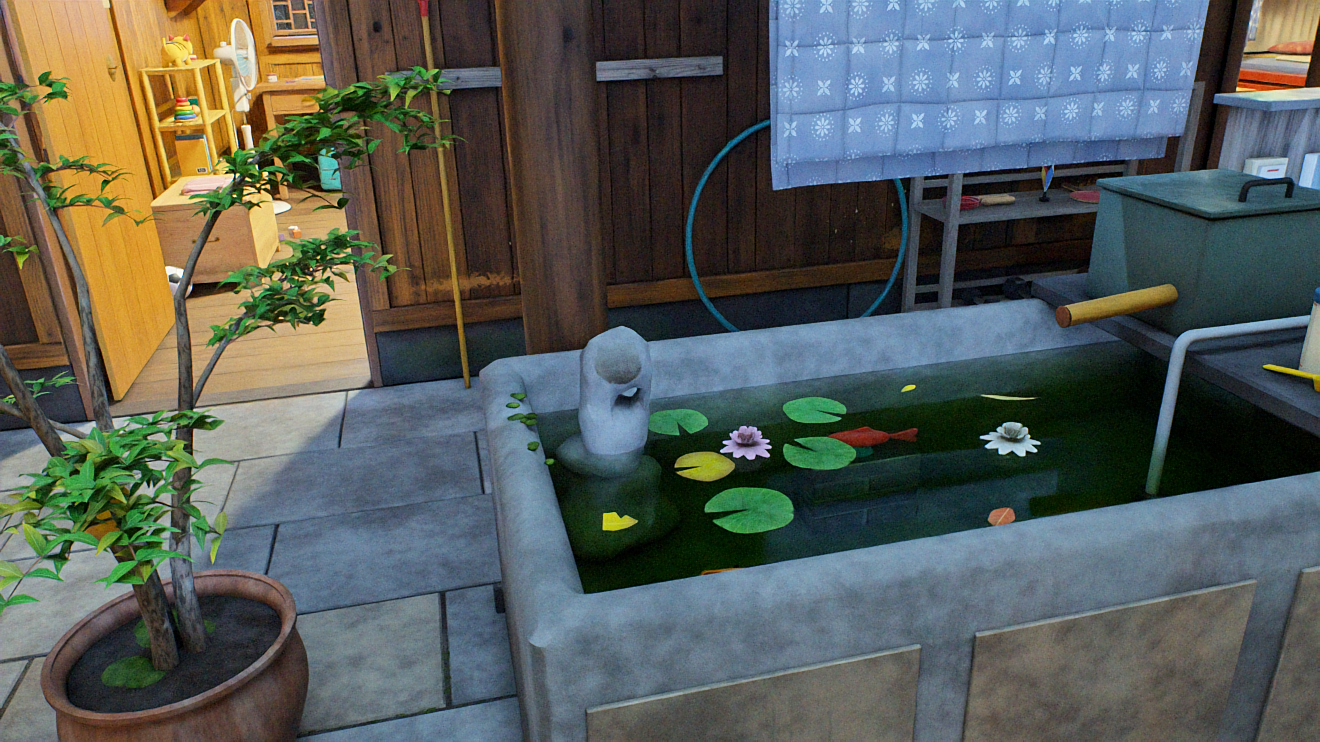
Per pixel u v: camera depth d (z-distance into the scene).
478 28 3.001
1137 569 1.282
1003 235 3.736
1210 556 1.307
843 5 1.908
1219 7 3.598
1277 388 1.552
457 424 3.048
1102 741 1.384
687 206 3.381
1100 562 1.260
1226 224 1.674
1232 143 2.083
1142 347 1.820
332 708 1.864
